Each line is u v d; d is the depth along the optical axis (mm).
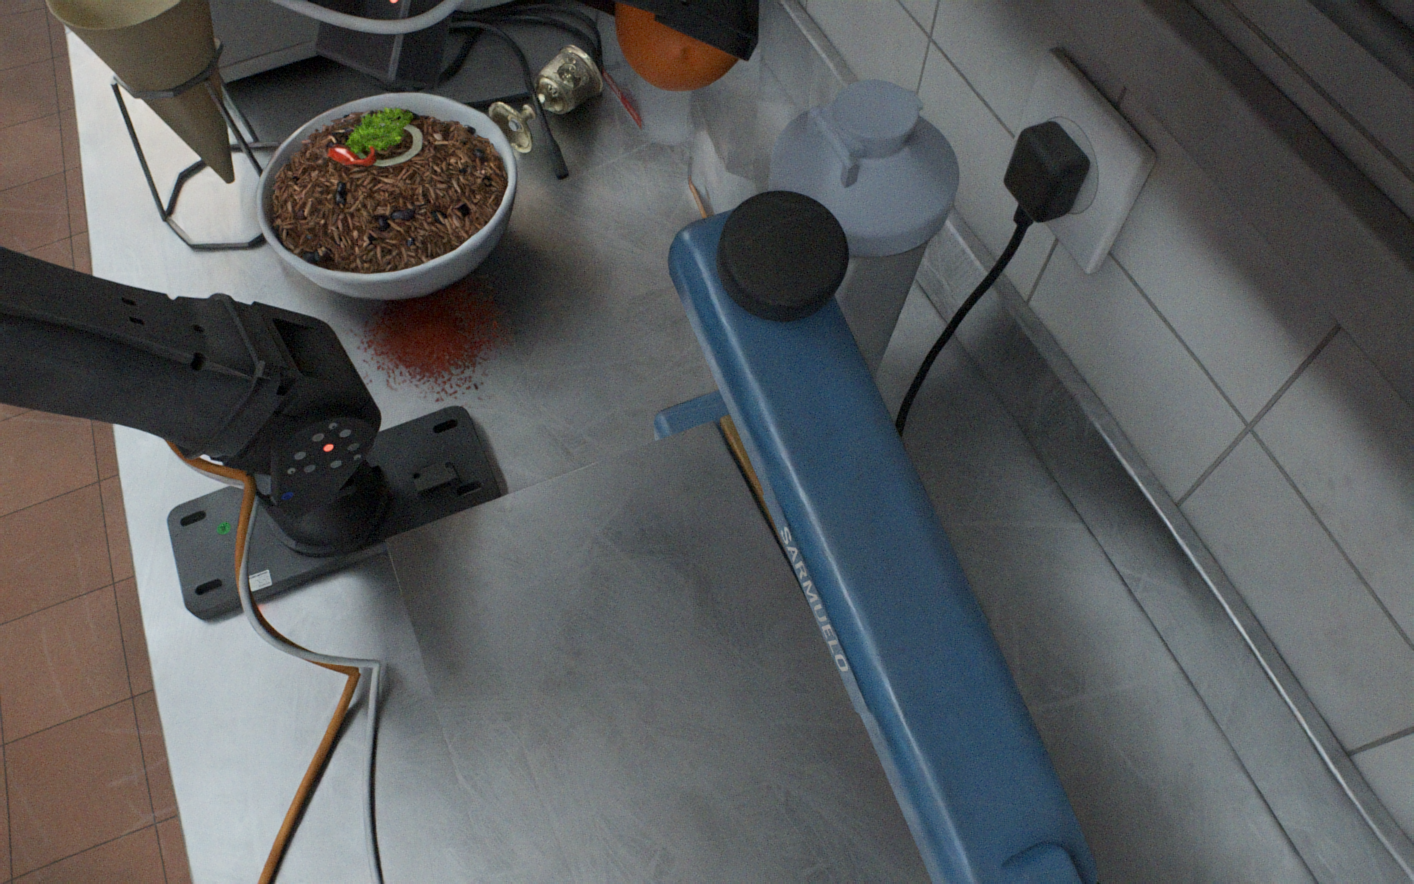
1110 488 554
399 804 510
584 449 617
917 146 476
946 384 643
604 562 509
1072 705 538
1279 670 476
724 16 443
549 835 442
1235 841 501
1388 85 326
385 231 618
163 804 1357
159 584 570
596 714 470
